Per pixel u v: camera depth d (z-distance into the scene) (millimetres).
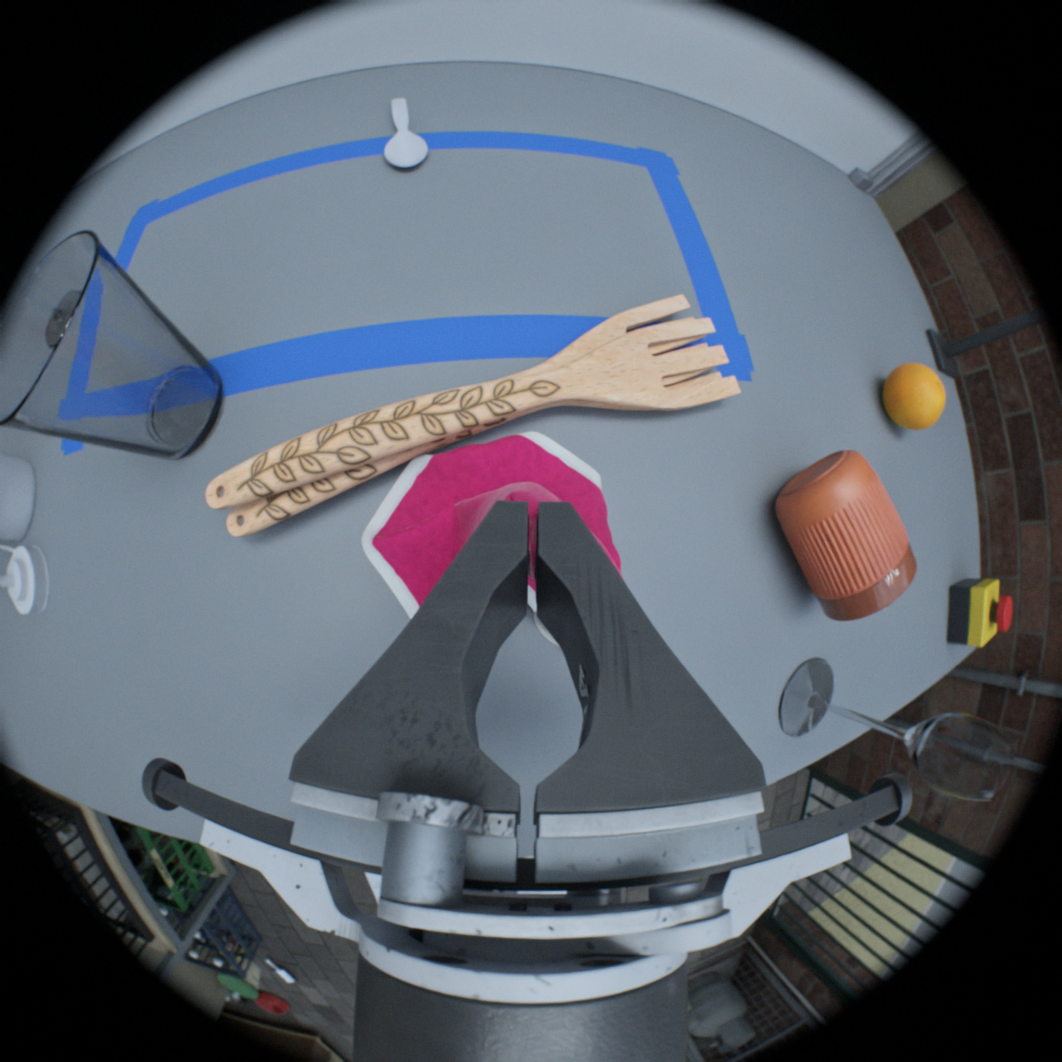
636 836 54
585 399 201
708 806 55
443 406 177
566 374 195
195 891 614
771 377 249
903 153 207
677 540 232
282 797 191
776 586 243
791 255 264
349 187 208
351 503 206
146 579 183
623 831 53
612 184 238
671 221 243
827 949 744
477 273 220
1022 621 378
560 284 227
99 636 173
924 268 483
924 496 281
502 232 223
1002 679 394
